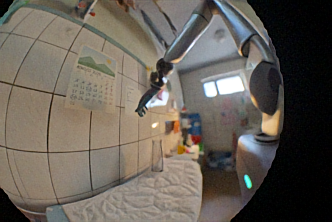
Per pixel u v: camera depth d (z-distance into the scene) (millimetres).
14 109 120
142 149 513
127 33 618
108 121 372
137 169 448
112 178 319
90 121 313
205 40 1071
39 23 155
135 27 766
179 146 725
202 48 1281
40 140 170
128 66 543
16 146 102
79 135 270
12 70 111
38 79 187
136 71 602
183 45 218
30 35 140
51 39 212
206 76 1803
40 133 175
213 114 1572
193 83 2075
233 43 801
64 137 230
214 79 1696
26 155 120
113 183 315
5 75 90
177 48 231
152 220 105
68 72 270
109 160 334
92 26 366
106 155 330
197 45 1250
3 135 72
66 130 240
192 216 75
